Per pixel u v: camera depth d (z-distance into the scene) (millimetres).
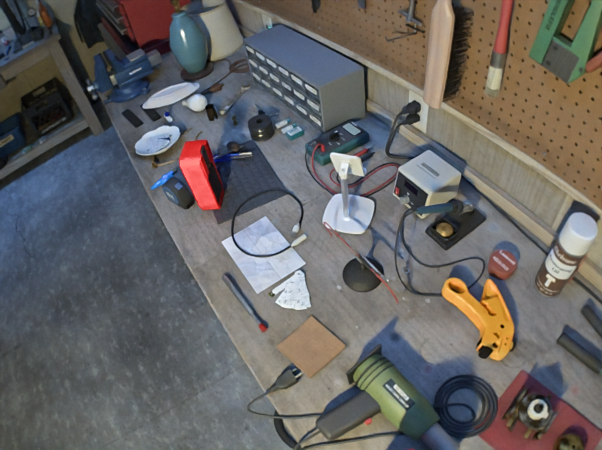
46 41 2320
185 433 1522
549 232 813
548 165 724
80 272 2147
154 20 1709
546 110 663
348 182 1040
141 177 1174
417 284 826
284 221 986
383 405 629
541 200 814
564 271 678
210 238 984
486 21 672
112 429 1552
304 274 875
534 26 588
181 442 1498
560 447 543
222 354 1738
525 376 658
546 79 627
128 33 1724
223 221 1008
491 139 825
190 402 1609
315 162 1105
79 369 1756
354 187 1026
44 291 2092
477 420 626
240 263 923
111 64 1384
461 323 755
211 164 980
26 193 2716
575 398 612
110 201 2492
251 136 1200
